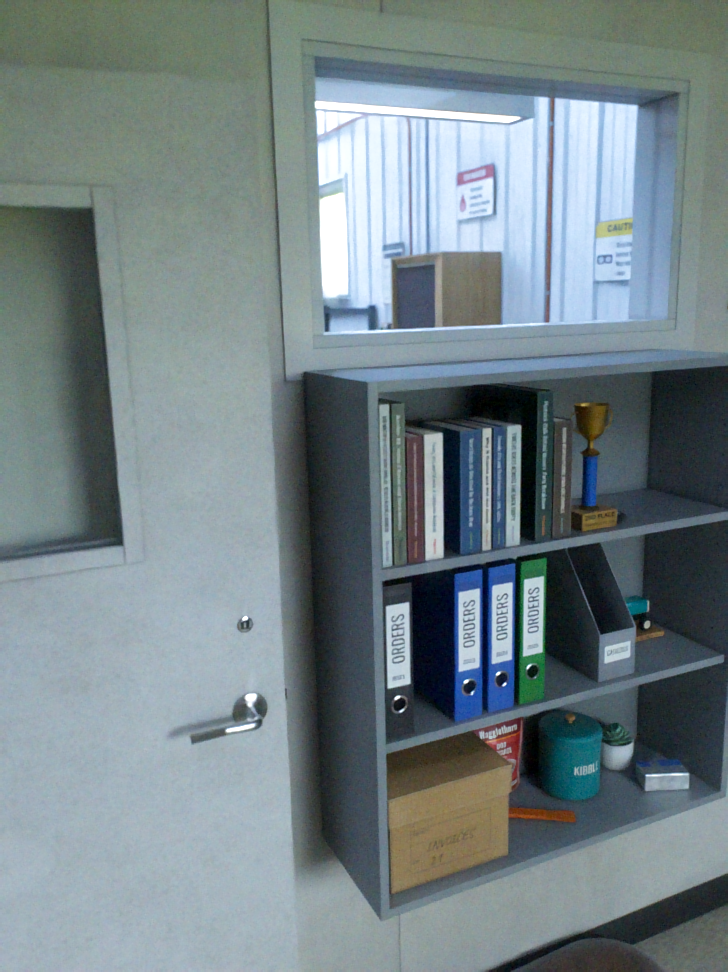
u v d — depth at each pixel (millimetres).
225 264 1345
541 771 1903
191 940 1541
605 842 2167
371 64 1549
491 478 1510
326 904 1830
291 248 1529
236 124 1313
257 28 1442
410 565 1451
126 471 1335
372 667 1448
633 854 2220
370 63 1542
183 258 1317
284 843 1585
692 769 1958
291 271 1537
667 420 1903
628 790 1899
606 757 1973
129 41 1362
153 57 1381
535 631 1611
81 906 1442
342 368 1614
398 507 1432
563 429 1552
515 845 1719
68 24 1321
